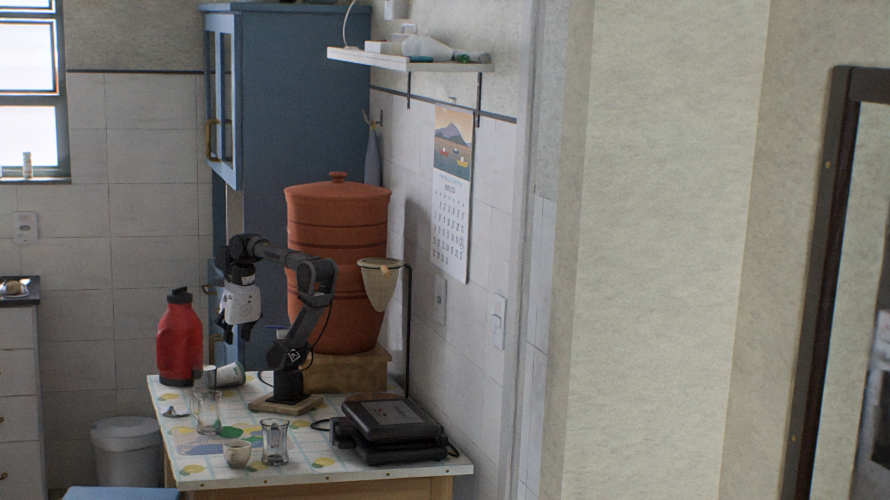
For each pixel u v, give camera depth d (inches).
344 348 140.89
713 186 60.21
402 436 118.63
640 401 62.68
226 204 170.44
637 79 57.87
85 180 181.97
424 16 131.30
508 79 108.45
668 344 62.11
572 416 62.10
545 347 64.29
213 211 185.16
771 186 58.88
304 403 135.80
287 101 152.91
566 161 60.46
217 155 169.49
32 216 181.49
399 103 142.30
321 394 141.53
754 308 60.86
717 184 60.23
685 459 64.20
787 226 57.77
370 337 142.06
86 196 182.64
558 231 61.86
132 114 180.76
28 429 174.78
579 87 58.54
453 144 123.00
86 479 194.84
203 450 122.49
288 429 129.37
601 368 61.69
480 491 121.50
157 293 188.94
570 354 61.19
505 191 110.58
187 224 186.97
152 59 179.20
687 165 59.62
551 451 64.22
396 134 144.19
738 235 61.24
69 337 187.97
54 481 193.82
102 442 181.96
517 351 109.57
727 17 57.95
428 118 131.78
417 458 119.68
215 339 174.11
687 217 60.38
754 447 61.51
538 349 65.24
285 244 157.91
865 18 51.53
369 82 154.40
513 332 109.09
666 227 60.29
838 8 53.24
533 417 66.43
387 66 115.52
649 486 64.19
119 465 182.90
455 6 121.31
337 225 136.01
